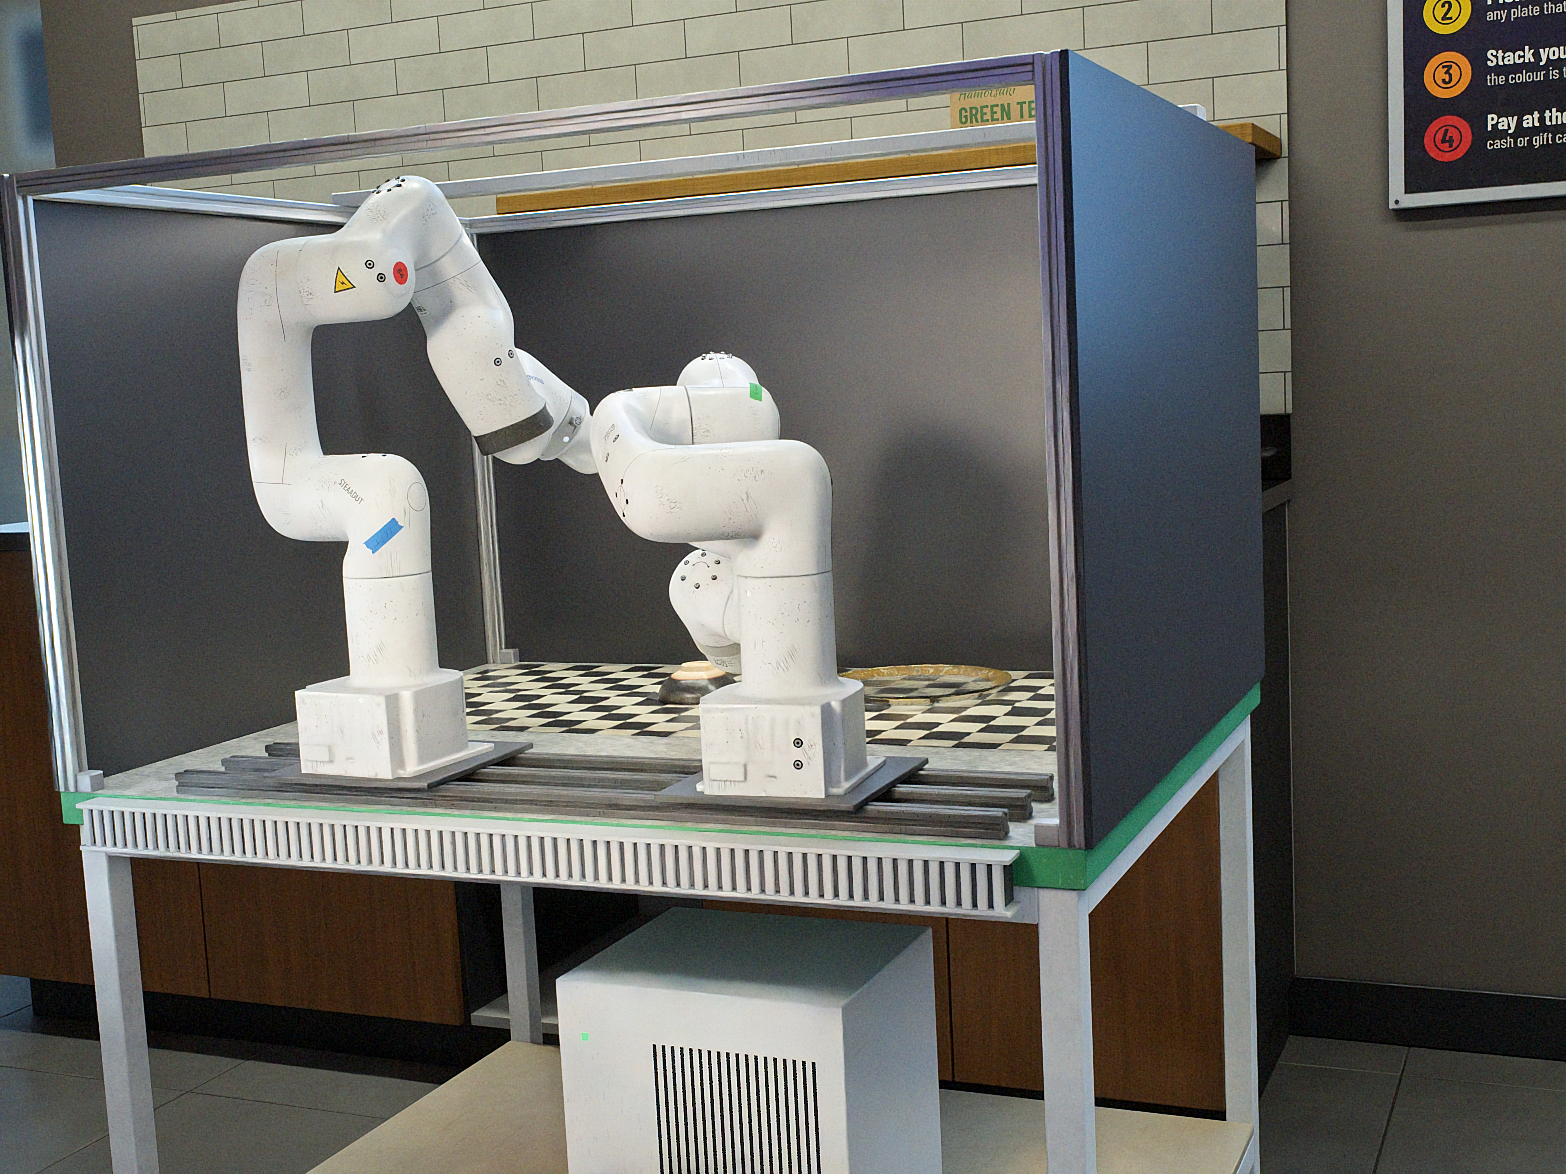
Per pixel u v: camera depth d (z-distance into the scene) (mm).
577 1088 1888
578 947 3282
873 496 2263
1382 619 2894
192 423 1972
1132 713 1512
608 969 1904
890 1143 1879
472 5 3388
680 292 2330
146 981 3216
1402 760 2910
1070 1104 1440
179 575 1955
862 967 1869
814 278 2256
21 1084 3098
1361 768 2936
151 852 1726
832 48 3124
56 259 1799
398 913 2981
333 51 3520
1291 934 2973
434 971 2967
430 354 1777
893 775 1563
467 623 2450
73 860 3248
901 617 2268
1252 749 2648
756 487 1510
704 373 1759
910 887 1430
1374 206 2821
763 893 1480
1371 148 2812
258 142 3615
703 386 1716
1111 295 1444
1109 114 1437
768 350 2293
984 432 2196
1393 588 2882
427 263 1734
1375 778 2930
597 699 2162
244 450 2048
